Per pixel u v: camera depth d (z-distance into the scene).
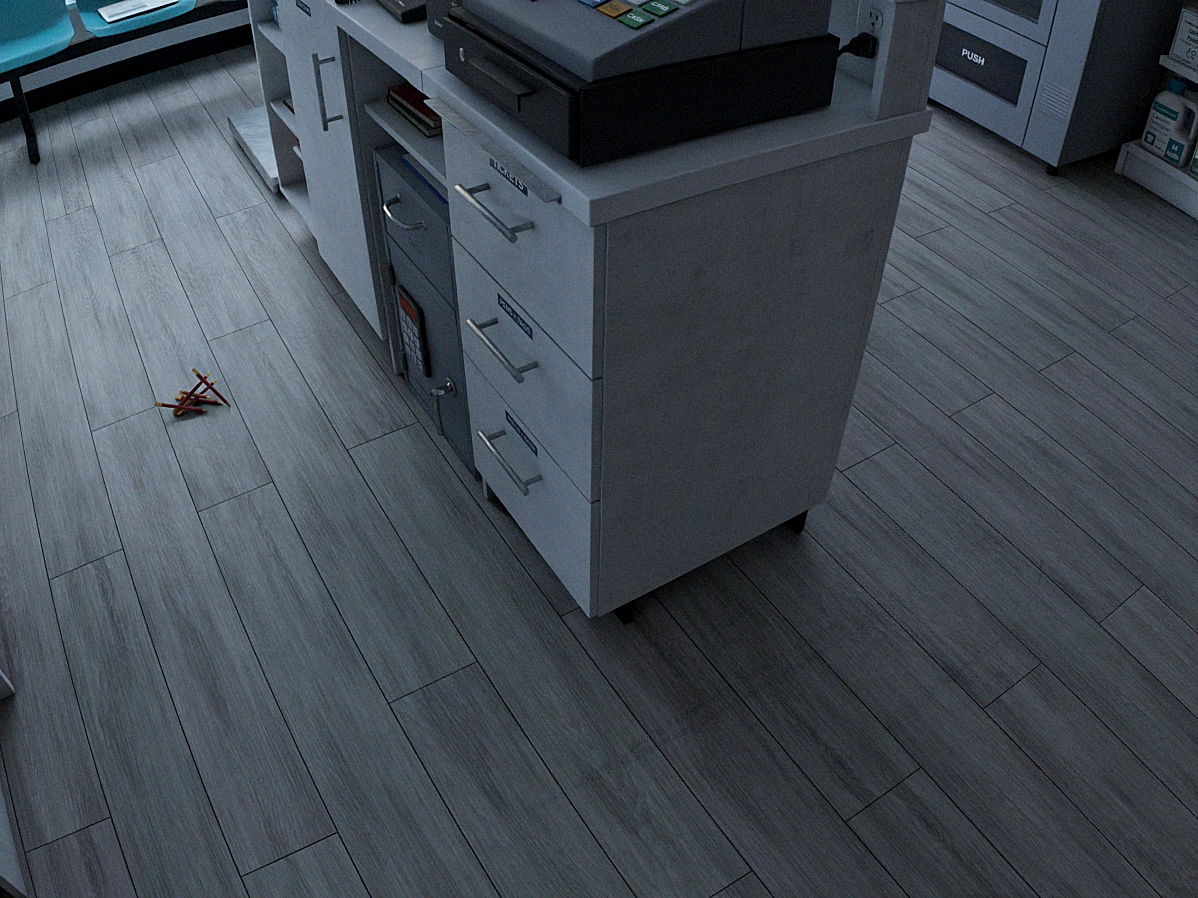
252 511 1.940
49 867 1.346
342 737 1.569
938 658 1.696
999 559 1.867
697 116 1.143
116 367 2.285
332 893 1.365
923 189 2.994
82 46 3.189
